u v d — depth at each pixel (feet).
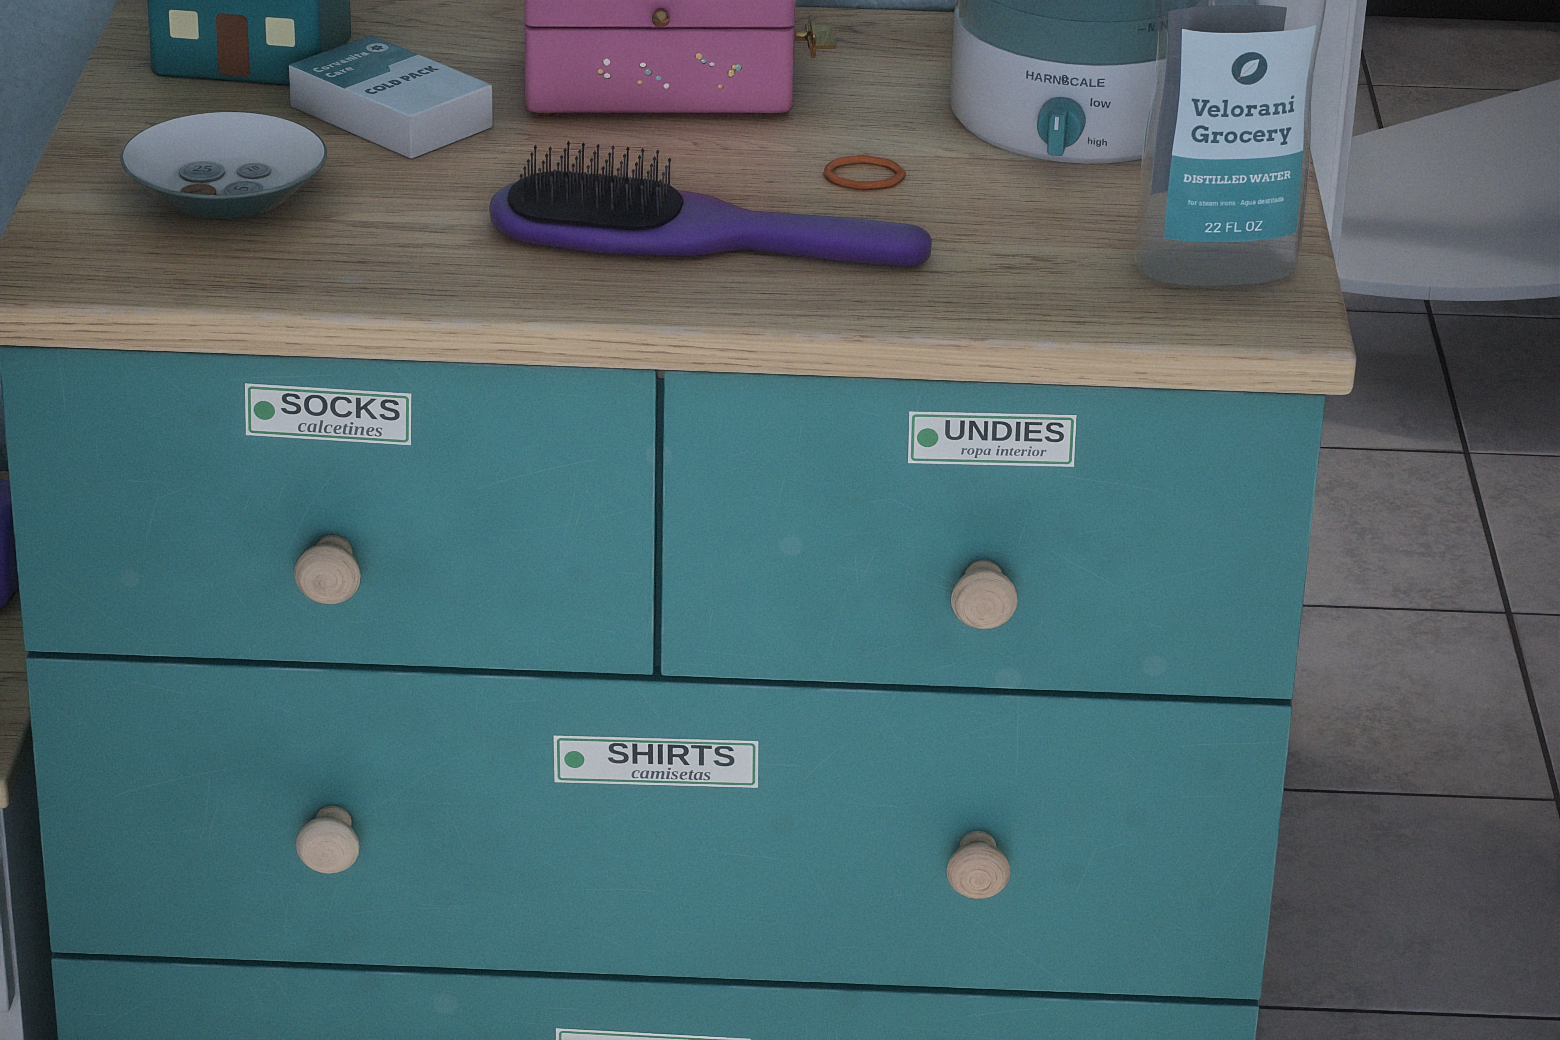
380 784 6.711
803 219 6.448
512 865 6.789
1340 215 7.843
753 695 6.593
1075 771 6.651
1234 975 6.860
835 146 6.859
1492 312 12.883
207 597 6.529
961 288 6.365
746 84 6.910
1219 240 6.326
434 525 6.443
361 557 6.479
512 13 7.370
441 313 6.234
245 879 6.822
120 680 6.619
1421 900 9.865
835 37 7.306
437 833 6.759
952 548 6.434
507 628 6.541
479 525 6.440
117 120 6.878
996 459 6.344
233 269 6.357
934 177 6.753
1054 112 6.688
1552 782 10.380
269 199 6.476
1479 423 12.182
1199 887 6.766
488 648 6.562
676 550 6.453
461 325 6.217
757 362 6.232
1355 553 11.432
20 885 7.214
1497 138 12.840
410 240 6.472
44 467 6.411
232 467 6.399
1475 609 11.168
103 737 6.679
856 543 6.435
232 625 6.555
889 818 6.713
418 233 6.497
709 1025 6.953
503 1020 6.962
